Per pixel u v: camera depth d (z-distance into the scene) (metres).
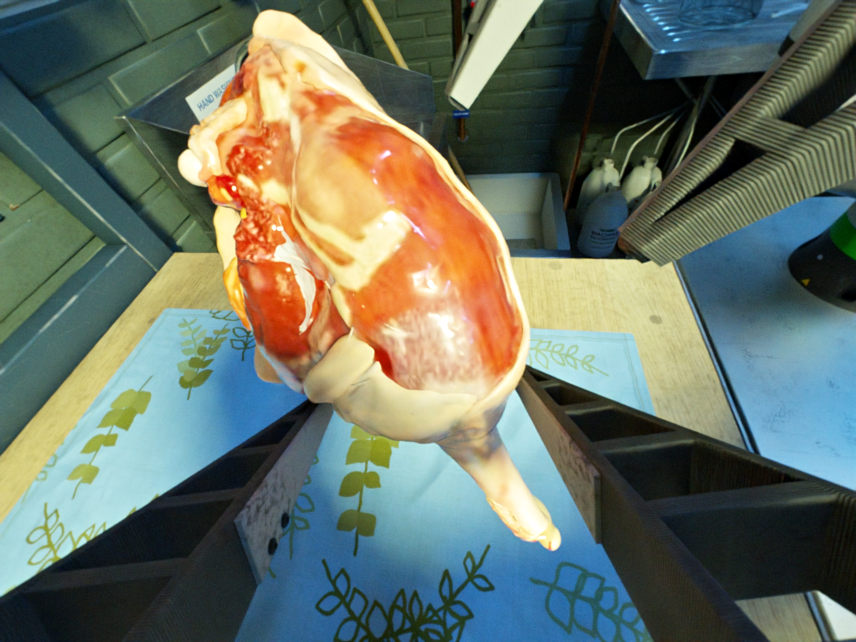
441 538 0.237
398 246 0.066
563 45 1.244
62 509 0.282
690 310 0.325
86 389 0.358
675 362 0.295
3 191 0.348
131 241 0.434
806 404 0.407
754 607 0.197
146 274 0.455
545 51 1.264
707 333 0.486
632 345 0.309
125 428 0.322
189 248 0.568
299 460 0.078
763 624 0.192
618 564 0.051
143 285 0.452
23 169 0.354
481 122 1.501
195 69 0.533
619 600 0.206
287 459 0.073
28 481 0.302
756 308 0.495
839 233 0.464
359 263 0.067
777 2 0.831
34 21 0.364
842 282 0.467
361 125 0.072
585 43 1.230
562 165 1.602
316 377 0.080
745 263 0.548
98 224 0.408
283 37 0.097
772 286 0.515
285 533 0.251
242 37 0.631
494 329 0.072
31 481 0.302
